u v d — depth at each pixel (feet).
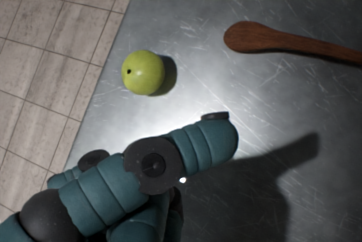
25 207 0.341
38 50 4.452
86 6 4.197
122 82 0.864
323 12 0.679
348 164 0.662
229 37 0.742
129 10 0.860
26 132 4.491
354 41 0.653
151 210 0.373
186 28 0.803
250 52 0.745
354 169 0.656
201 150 0.331
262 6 0.733
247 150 0.748
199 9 0.791
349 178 0.660
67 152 4.254
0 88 4.676
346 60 0.610
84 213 0.329
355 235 0.652
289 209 0.710
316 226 0.686
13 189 4.554
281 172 0.719
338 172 0.670
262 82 0.736
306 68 0.697
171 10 0.817
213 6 0.777
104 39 4.094
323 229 0.680
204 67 0.787
